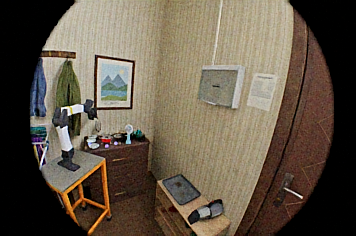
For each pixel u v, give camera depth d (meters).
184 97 1.400
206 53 1.135
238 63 0.901
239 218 0.899
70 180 0.803
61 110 0.852
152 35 1.677
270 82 0.739
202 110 1.194
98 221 1.082
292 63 0.628
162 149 1.829
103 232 1.137
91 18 1.238
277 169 0.739
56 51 1.119
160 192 1.355
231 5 0.906
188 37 1.319
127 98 1.686
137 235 1.202
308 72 0.603
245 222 0.844
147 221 1.383
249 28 0.817
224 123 1.011
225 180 1.010
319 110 0.566
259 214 0.812
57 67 1.177
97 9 1.243
